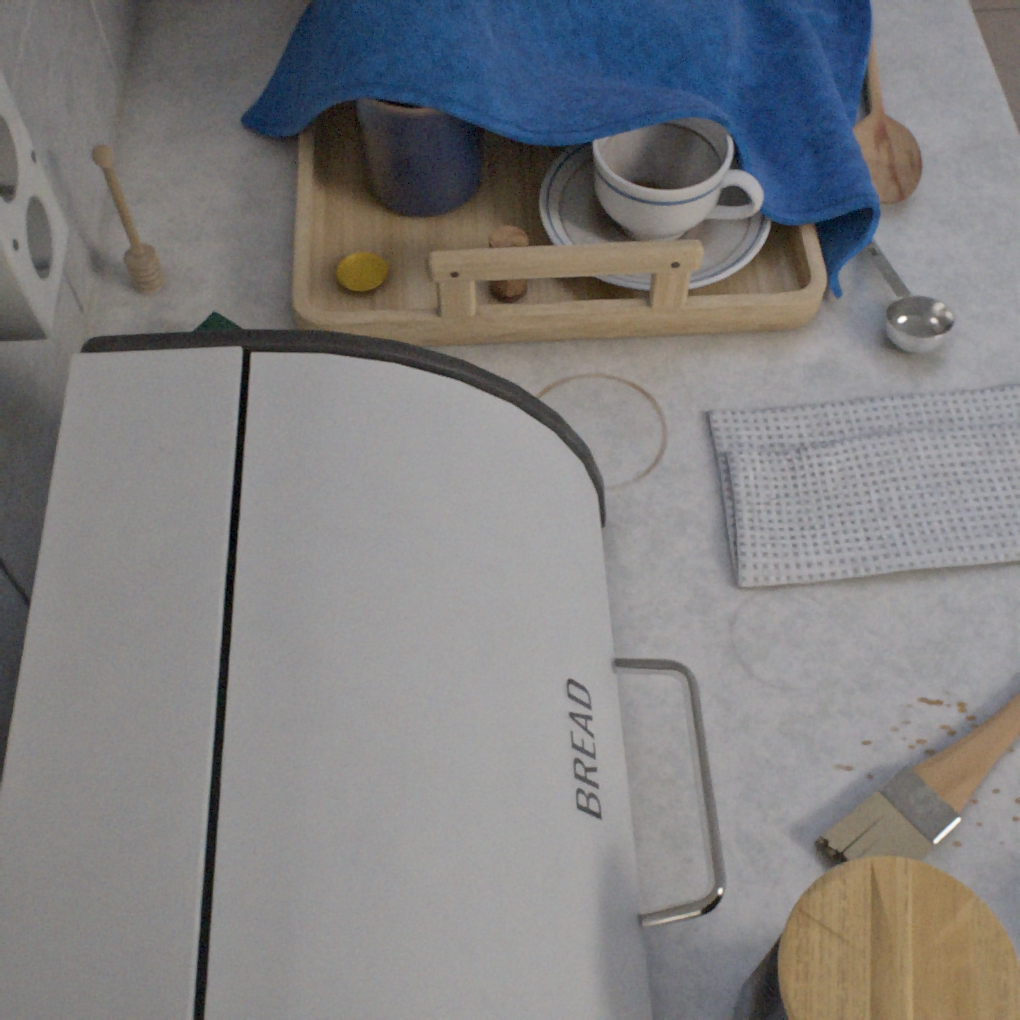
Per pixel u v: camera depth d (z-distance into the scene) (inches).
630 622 26.40
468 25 29.55
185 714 18.07
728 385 29.63
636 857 23.80
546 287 30.91
